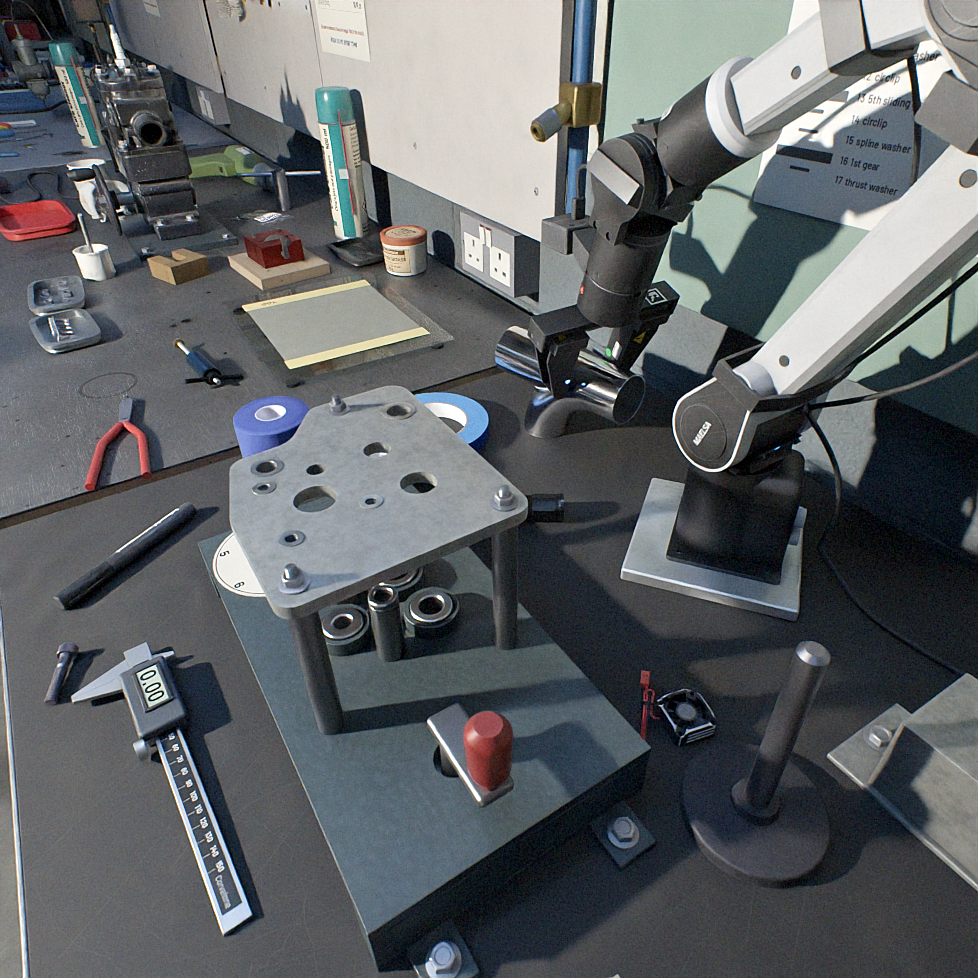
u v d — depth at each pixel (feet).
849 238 1.825
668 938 1.218
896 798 1.373
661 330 2.690
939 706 1.325
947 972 1.177
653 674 1.656
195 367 2.863
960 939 1.215
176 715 1.534
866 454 2.122
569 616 1.807
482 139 3.086
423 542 1.230
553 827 1.277
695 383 2.630
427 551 1.211
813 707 1.578
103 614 1.851
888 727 1.521
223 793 1.445
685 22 2.028
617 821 1.338
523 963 1.193
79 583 1.882
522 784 1.284
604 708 1.409
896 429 2.014
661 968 1.184
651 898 1.269
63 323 3.281
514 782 1.287
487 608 1.632
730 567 1.860
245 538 1.249
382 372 2.906
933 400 1.782
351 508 1.311
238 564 1.765
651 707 1.572
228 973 1.193
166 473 2.400
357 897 1.138
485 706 1.418
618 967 1.186
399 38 3.400
